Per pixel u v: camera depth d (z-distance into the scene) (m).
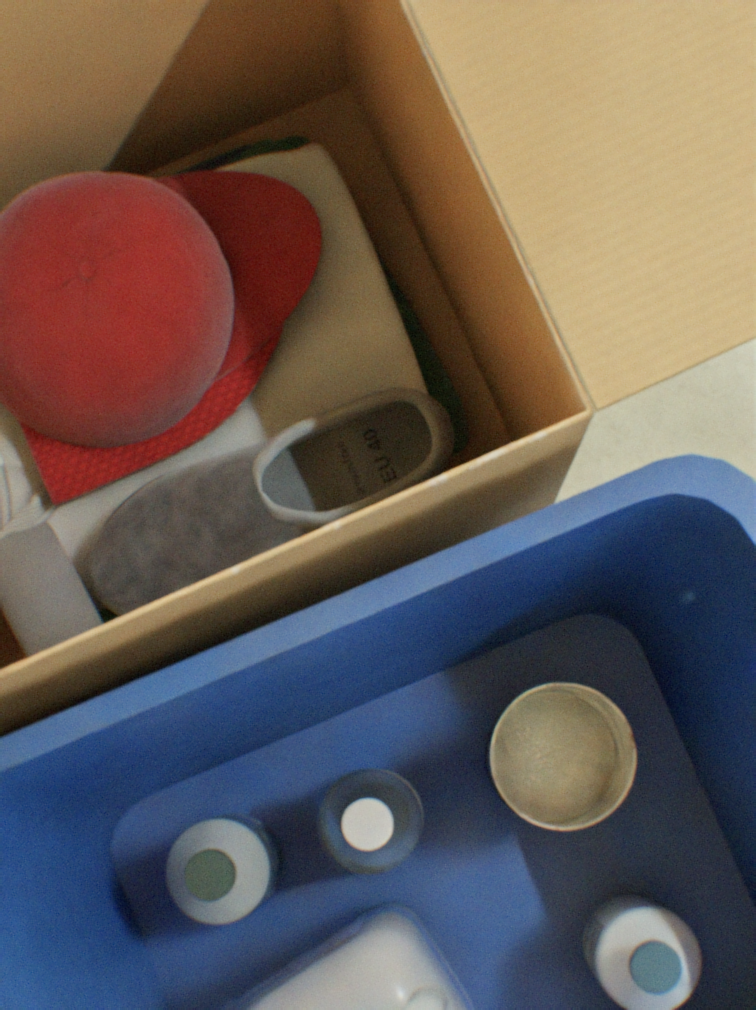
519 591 1.206
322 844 1.402
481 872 1.398
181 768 1.342
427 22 1.039
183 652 1.255
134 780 1.304
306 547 1.027
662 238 1.014
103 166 1.412
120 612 1.285
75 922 1.268
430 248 1.416
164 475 1.300
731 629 1.175
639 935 1.253
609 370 1.013
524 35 1.031
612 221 1.018
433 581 1.066
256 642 1.064
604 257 1.017
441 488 1.032
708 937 1.389
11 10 1.117
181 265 1.233
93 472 1.320
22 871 1.207
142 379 1.245
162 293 1.224
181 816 1.406
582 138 1.023
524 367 1.187
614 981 1.256
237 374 1.326
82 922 1.281
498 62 1.032
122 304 1.220
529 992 1.387
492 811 1.403
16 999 1.112
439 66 1.036
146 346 1.231
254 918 1.396
